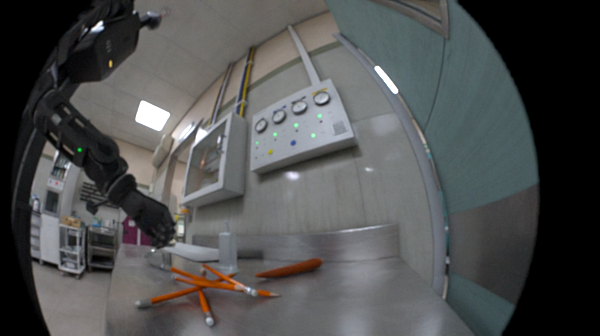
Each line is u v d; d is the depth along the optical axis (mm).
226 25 836
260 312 132
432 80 132
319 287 202
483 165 70
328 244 413
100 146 111
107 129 1654
